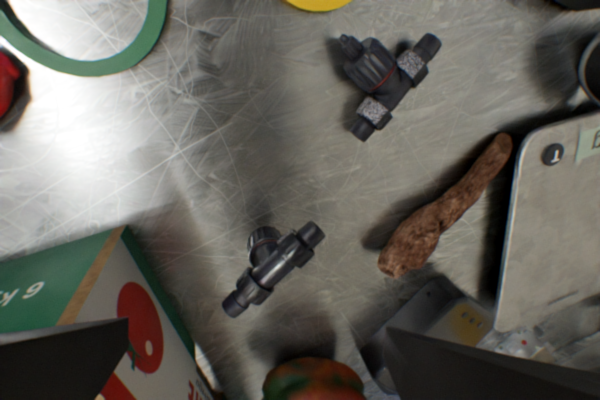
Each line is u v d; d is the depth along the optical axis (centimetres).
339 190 21.8
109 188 18.0
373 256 25.1
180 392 18.8
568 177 24.5
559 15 20.6
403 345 8.3
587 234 28.3
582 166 24.5
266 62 17.4
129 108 16.6
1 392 5.1
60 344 6.3
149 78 16.3
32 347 5.7
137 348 15.7
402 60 17.4
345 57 18.3
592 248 29.4
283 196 20.9
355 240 23.9
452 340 27.0
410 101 20.4
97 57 15.3
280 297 24.4
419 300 27.2
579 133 22.9
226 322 24.1
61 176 17.1
